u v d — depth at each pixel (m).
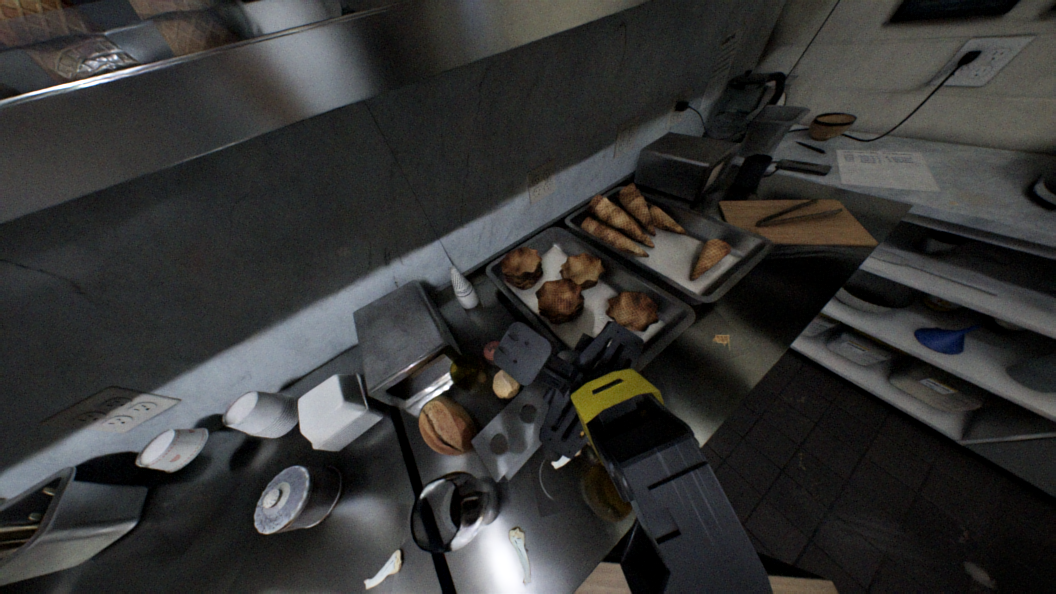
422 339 0.547
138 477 0.610
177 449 0.528
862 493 0.978
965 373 0.848
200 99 0.192
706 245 0.692
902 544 0.884
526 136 0.671
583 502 0.435
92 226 0.359
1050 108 0.717
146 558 0.498
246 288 0.511
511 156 0.681
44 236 0.342
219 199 0.416
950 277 0.808
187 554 0.490
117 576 0.488
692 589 0.115
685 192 0.892
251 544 0.482
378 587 0.413
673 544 0.119
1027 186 0.687
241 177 0.415
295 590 0.429
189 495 0.561
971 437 0.924
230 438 0.632
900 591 0.825
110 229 0.370
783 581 0.420
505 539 0.422
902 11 0.799
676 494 0.123
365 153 0.492
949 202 0.699
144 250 0.401
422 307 0.609
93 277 0.388
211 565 0.472
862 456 1.043
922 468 0.991
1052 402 0.766
